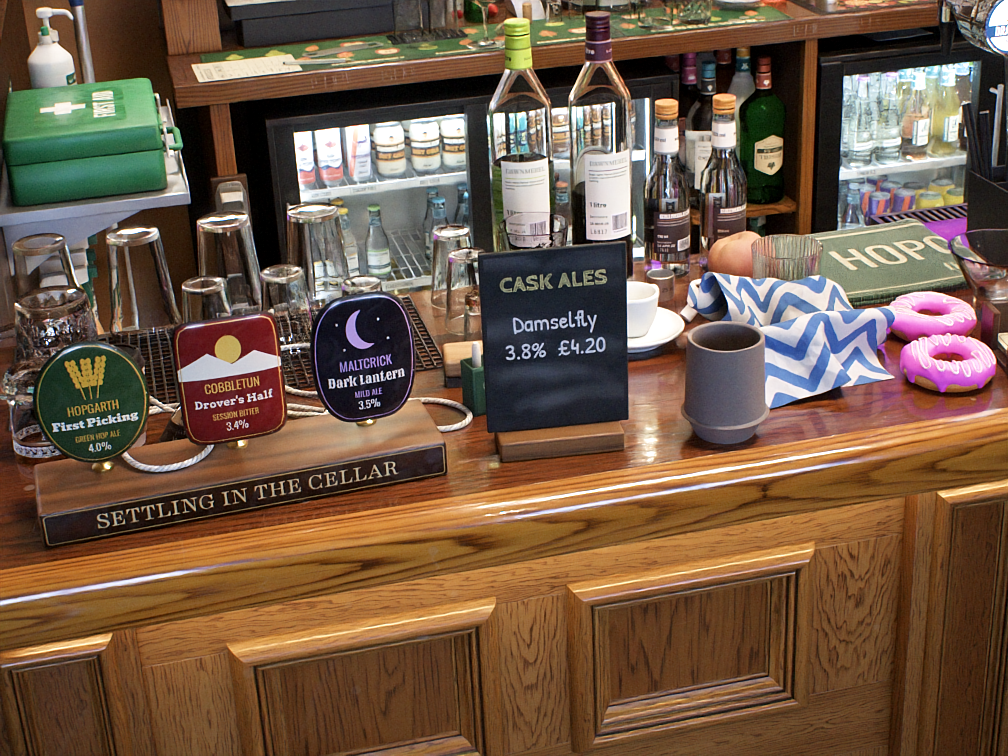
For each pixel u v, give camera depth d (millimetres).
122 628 1531
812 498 1658
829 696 1907
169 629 1657
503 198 1999
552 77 3505
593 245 1601
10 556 1536
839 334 1781
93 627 1520
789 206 3679
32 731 1627
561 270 1607
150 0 3767
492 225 3521
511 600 1744
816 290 1854
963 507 1790
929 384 1752
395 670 1758
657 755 1880
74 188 2288
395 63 3302
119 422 1562
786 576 1811
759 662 1875
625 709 1843
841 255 2122
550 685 1802
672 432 1703
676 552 1771
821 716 1916
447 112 3434
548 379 1655
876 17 3515
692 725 1848
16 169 2258
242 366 1576
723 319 1815
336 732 1772
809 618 1831
